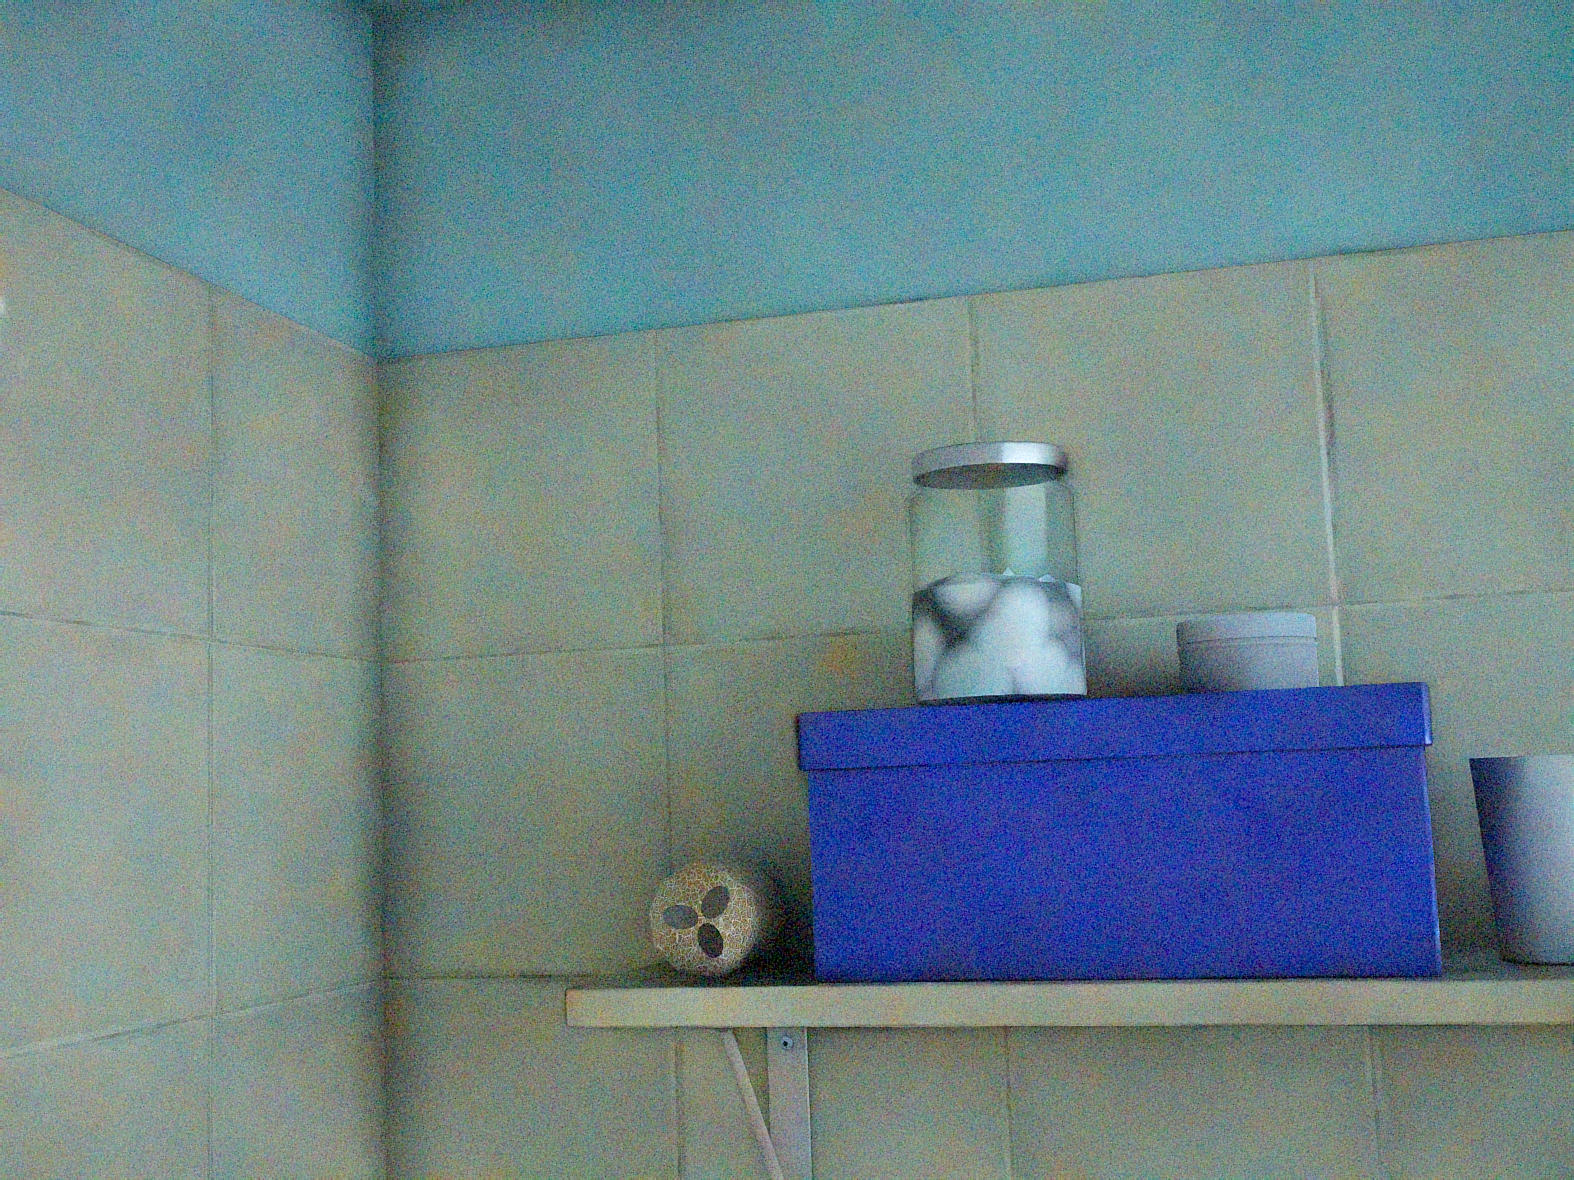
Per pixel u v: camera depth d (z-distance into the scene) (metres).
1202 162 1.085
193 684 0.985
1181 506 1.062
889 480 1.111
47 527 0.878
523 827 1.151
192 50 1.034
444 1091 1.147
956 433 1.103
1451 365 1.030
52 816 0.867
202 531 1.003
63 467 0.892
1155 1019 0.869
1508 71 1.043
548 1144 1.125
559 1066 1.128
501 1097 1.136
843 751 0.933
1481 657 1.010
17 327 0.866
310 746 1.097
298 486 1.104
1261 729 0.879
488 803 1.159
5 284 0.860
